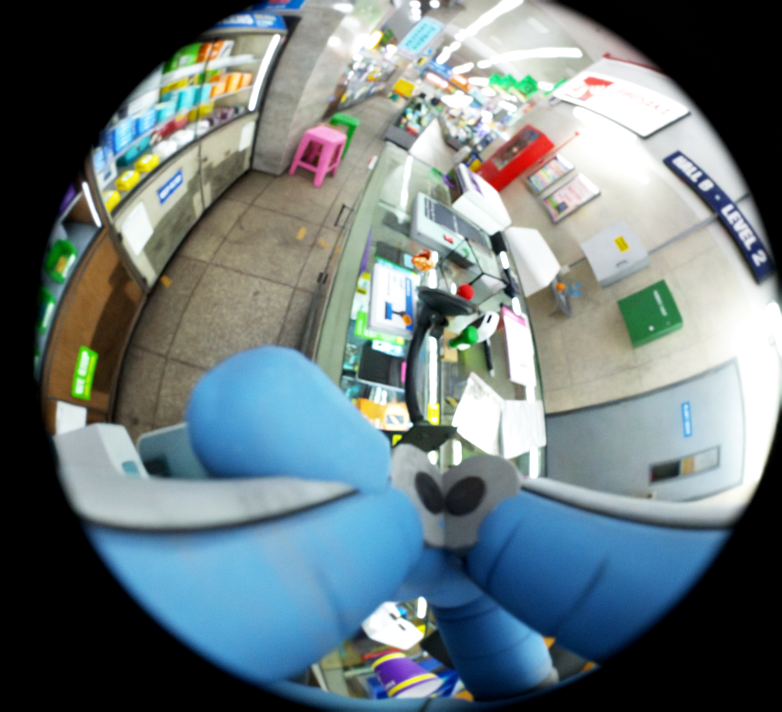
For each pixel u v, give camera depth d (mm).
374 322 249
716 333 441
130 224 291
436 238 355
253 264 1057
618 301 1149
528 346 458
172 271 740
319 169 1355
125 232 280
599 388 1289
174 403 632
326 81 798
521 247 1005
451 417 277
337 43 410
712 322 475
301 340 1108
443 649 93
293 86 624
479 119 3599
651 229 916
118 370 412
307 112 981
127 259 360
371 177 381
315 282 1255
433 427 190
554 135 1800
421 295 241
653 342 943
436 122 5793
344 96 1902
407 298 288
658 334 854
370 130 2488
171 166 357
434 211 391
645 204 917
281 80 546
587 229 1526
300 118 960
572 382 1514
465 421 273
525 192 2312
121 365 454
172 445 441
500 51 2639
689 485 382
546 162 1934
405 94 5711
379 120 2914
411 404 236
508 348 407
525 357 434
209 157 587
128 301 444
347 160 1855
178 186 489
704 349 538
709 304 494
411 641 98
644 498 648
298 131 1100
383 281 276
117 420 372
